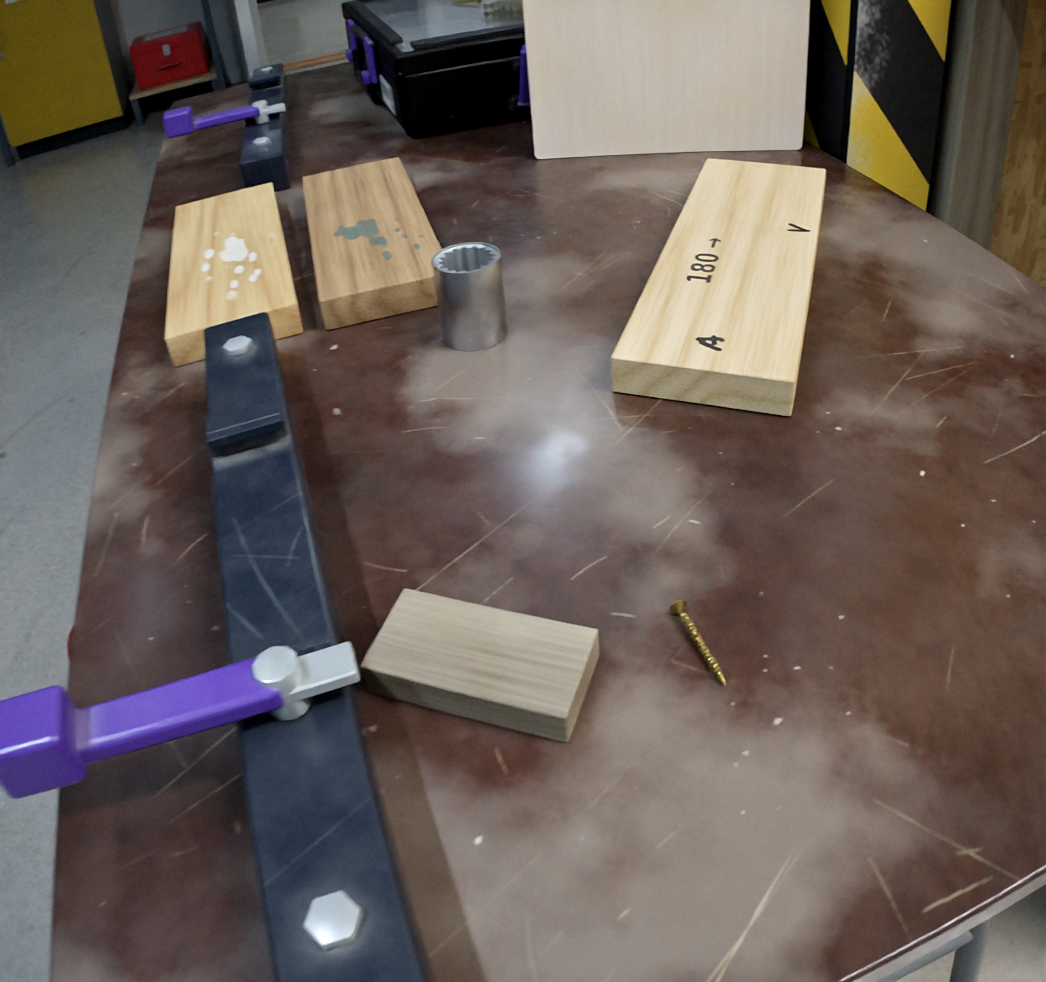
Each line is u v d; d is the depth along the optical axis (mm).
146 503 415
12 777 230
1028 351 460
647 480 399
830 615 328
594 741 294
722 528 371
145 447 453
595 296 539
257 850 234
